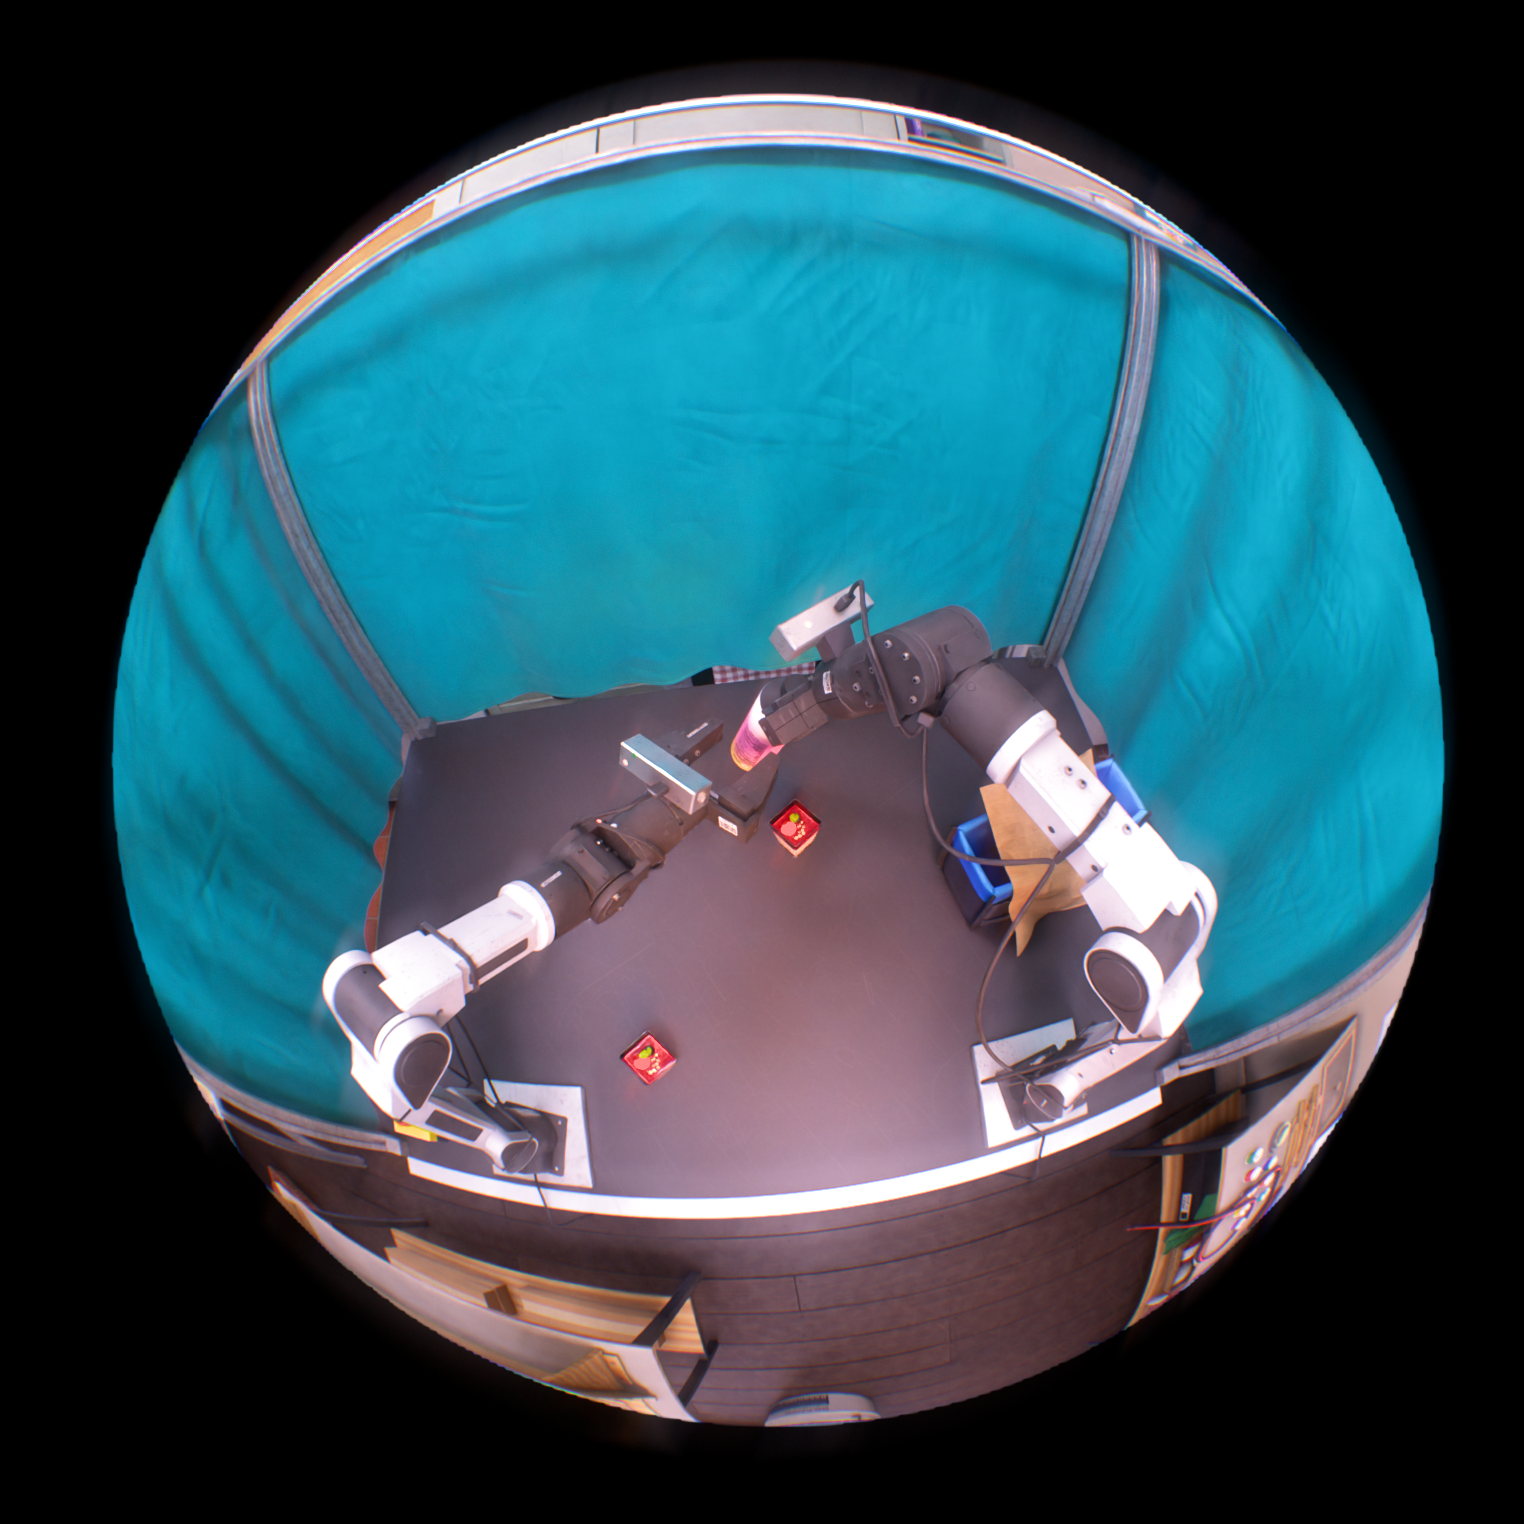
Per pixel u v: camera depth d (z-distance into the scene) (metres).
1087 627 0.880
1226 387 0.368
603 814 0.490
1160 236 0.223
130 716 0.195
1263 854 0.489
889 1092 0.627
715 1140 0.598
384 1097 0.283
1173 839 0.693
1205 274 0.232
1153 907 0.292
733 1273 1.035
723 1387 0.699
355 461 0.518
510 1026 0.674
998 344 0.522
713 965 0.727
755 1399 0.646
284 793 0.556
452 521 0.665
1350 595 0.285
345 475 0.525
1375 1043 0.345
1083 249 0.366
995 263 0.418
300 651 0.606
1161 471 0.575
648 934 0.751
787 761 0.892
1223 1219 0.400
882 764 0.884
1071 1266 0.911
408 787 0.886
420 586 0.730
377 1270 0.371
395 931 0.741
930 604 0.903
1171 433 0.520
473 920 0.387
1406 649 0.190
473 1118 0.397
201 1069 0.173
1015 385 0.573
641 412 0.593
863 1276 1.016
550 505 0.675
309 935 0.572
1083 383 0.565
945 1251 1.040
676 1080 0.643
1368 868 0.280
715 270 0.437
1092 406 0.593
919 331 0.522
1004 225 0.361
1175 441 0.520
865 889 0.778
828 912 0.763
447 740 0.938
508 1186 0.540
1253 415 0.335
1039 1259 0.961
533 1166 0.503
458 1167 0.542
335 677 0.704
